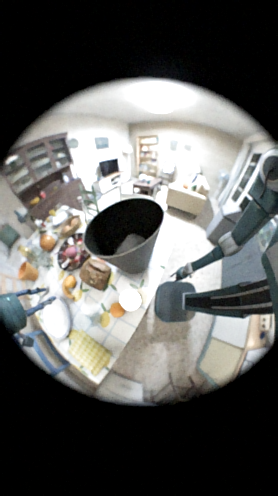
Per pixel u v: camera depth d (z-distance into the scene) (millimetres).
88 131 1015
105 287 380
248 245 682
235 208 874
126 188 2834
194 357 437
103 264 391
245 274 599
